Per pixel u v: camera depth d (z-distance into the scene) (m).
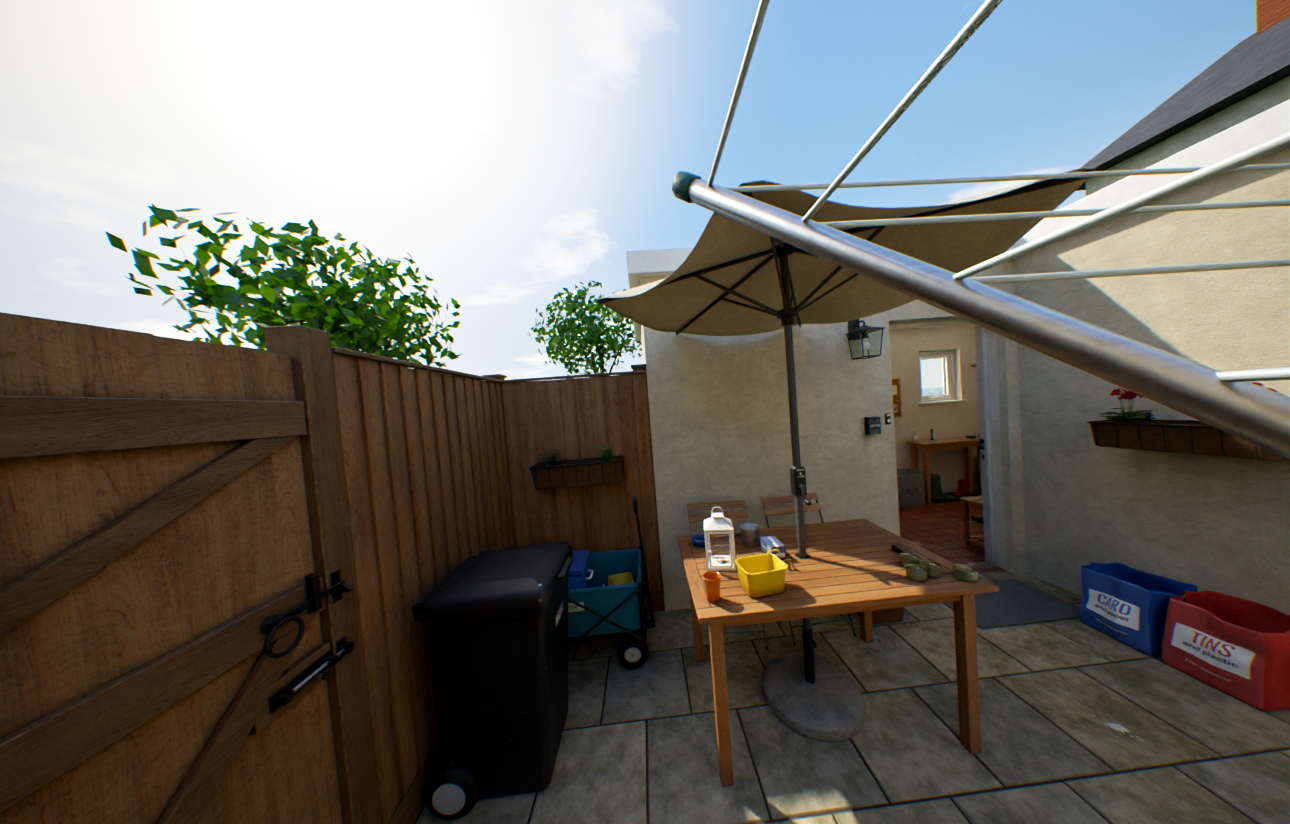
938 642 1.990
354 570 1.105
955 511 4.022
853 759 1.391
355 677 1.079
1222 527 1.717
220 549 0.788
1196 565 1.808
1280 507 1.554
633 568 2.369
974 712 1.372
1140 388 0.148
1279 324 1.522
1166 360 0.141
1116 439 1.906
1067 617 2.101
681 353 2.447
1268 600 1.603
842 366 2.513
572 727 1.630
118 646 0.631
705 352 2.456
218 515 0.789
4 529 0.529
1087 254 2.145
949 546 3.162
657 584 2.494
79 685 0.584
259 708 0.819
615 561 2.359
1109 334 0.151
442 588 1.335
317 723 0.976
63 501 0.582
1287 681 1.437
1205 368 0.137
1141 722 1.451
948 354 4.744
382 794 1.148
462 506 1.783
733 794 1.299
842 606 1.277
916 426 4.648
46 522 0.565
